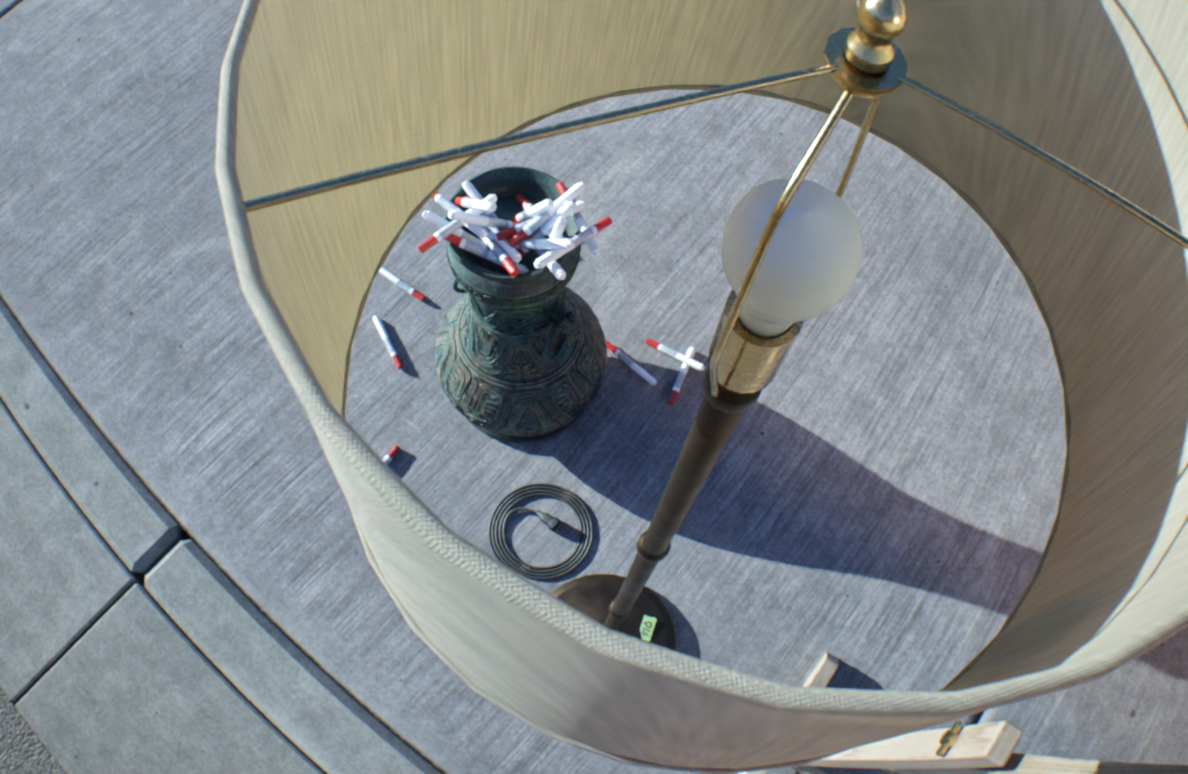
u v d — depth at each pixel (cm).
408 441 175.5
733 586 157.3
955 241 202.5
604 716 23.8
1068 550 35.5
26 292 194.5
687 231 204.8
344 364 45.5
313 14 30.9
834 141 220.5
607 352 187.2
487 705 144.2
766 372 40.8
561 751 138.9
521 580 15.6
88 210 209.0
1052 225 44.8
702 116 225.1
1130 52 34.3
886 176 214.0
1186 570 18.9
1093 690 136.2
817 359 185.3
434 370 184.8
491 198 132.0
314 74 32.8
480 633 22.6
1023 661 26.9
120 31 248.2
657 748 27.6
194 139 222.1
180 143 221.4
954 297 193.4
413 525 16.3
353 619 153.6
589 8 48.9
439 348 169.1
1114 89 36.3
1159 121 33.5
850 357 185.4
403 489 16.6
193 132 223.5
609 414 179.0
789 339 38.5
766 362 39.7
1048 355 183.5
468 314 159.5
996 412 176.0
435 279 197.7
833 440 174.3
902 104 51.8
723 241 35.0
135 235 204.5
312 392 17.7
